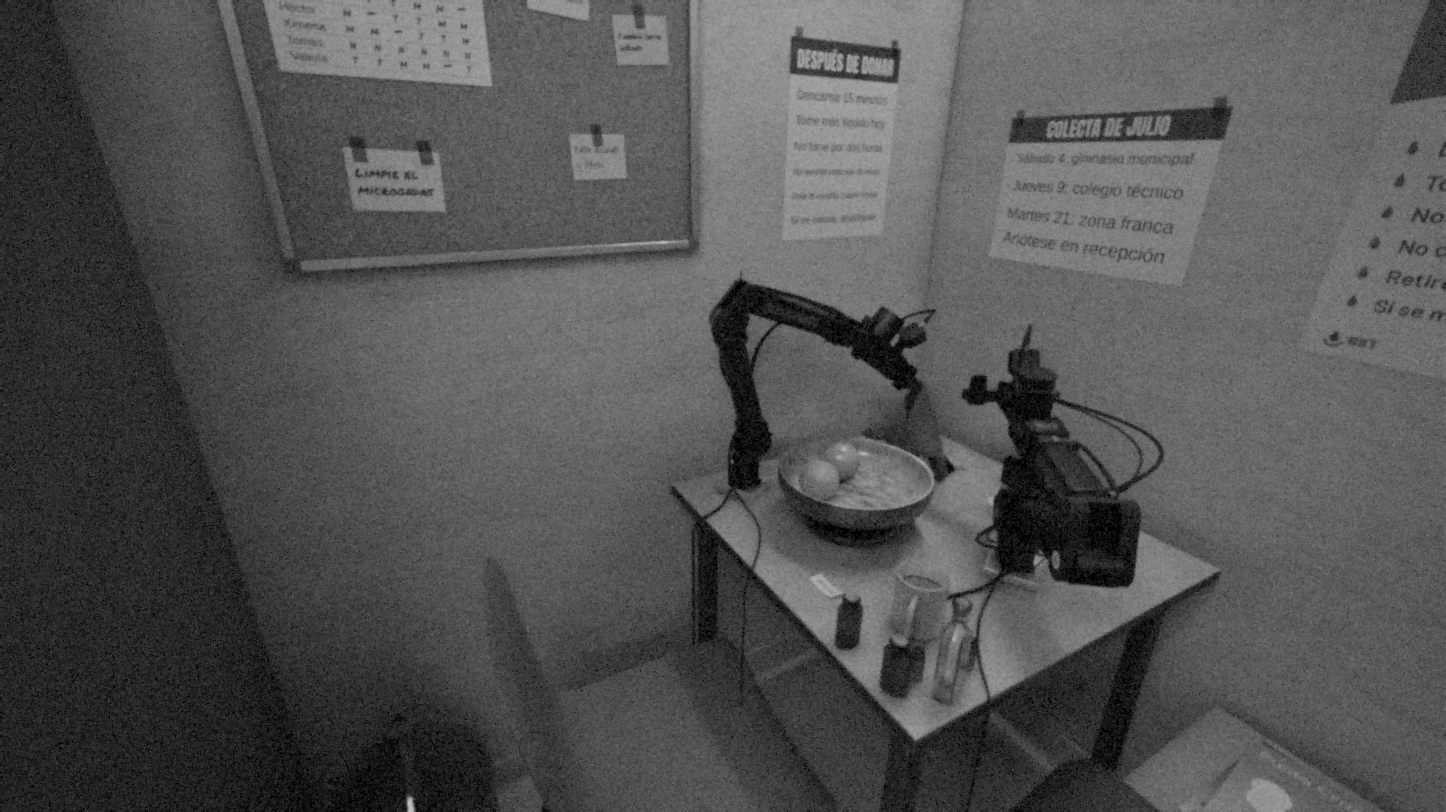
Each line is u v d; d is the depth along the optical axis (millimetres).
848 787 1522
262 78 866
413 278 1050
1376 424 968
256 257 937
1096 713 1463
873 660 916
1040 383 1035
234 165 892
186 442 873
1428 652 965
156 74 826
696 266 1310
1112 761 1317
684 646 1653
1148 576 1113
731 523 1250
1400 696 1001
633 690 1220
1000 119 1411
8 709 420
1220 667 1216
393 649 1245
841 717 1710
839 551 1167
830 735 1657
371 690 1249
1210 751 1120
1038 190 1361
